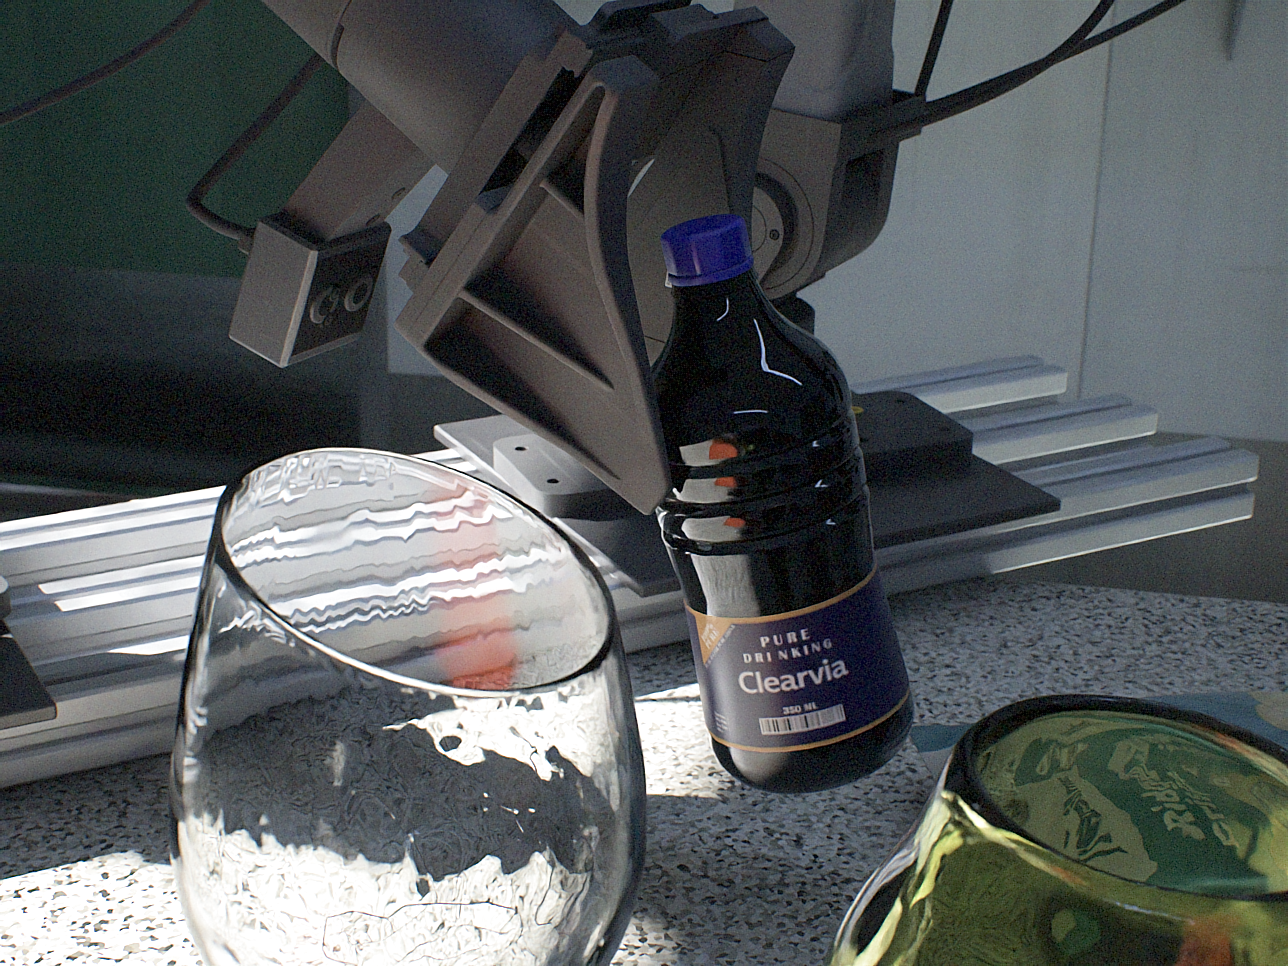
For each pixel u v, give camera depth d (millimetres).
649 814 724
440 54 600
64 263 2857
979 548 909
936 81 2489
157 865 689
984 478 918
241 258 2805
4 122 769
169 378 2884
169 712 757
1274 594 2620
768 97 640
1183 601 892
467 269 581
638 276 659
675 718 788
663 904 672
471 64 598
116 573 827
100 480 2959
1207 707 712
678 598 839
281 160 2747
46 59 2762
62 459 2960
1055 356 2574
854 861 697
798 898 676
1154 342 2544
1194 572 2630
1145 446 1028
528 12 605
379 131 635
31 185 2828
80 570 870
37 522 873
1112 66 2444
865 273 2584
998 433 988
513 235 585
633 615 838
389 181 641
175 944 648
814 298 2607
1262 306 2505
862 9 826
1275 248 2479
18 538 858
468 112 599
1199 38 2415
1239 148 2448
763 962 643
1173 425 2574
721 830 714
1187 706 712
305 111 2718
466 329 607
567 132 558
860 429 943
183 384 2883
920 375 1066
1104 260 2522
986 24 2455
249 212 2780
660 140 645
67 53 2753
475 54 598
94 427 2933
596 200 563
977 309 2572
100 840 703
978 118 2494
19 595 807
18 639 788
